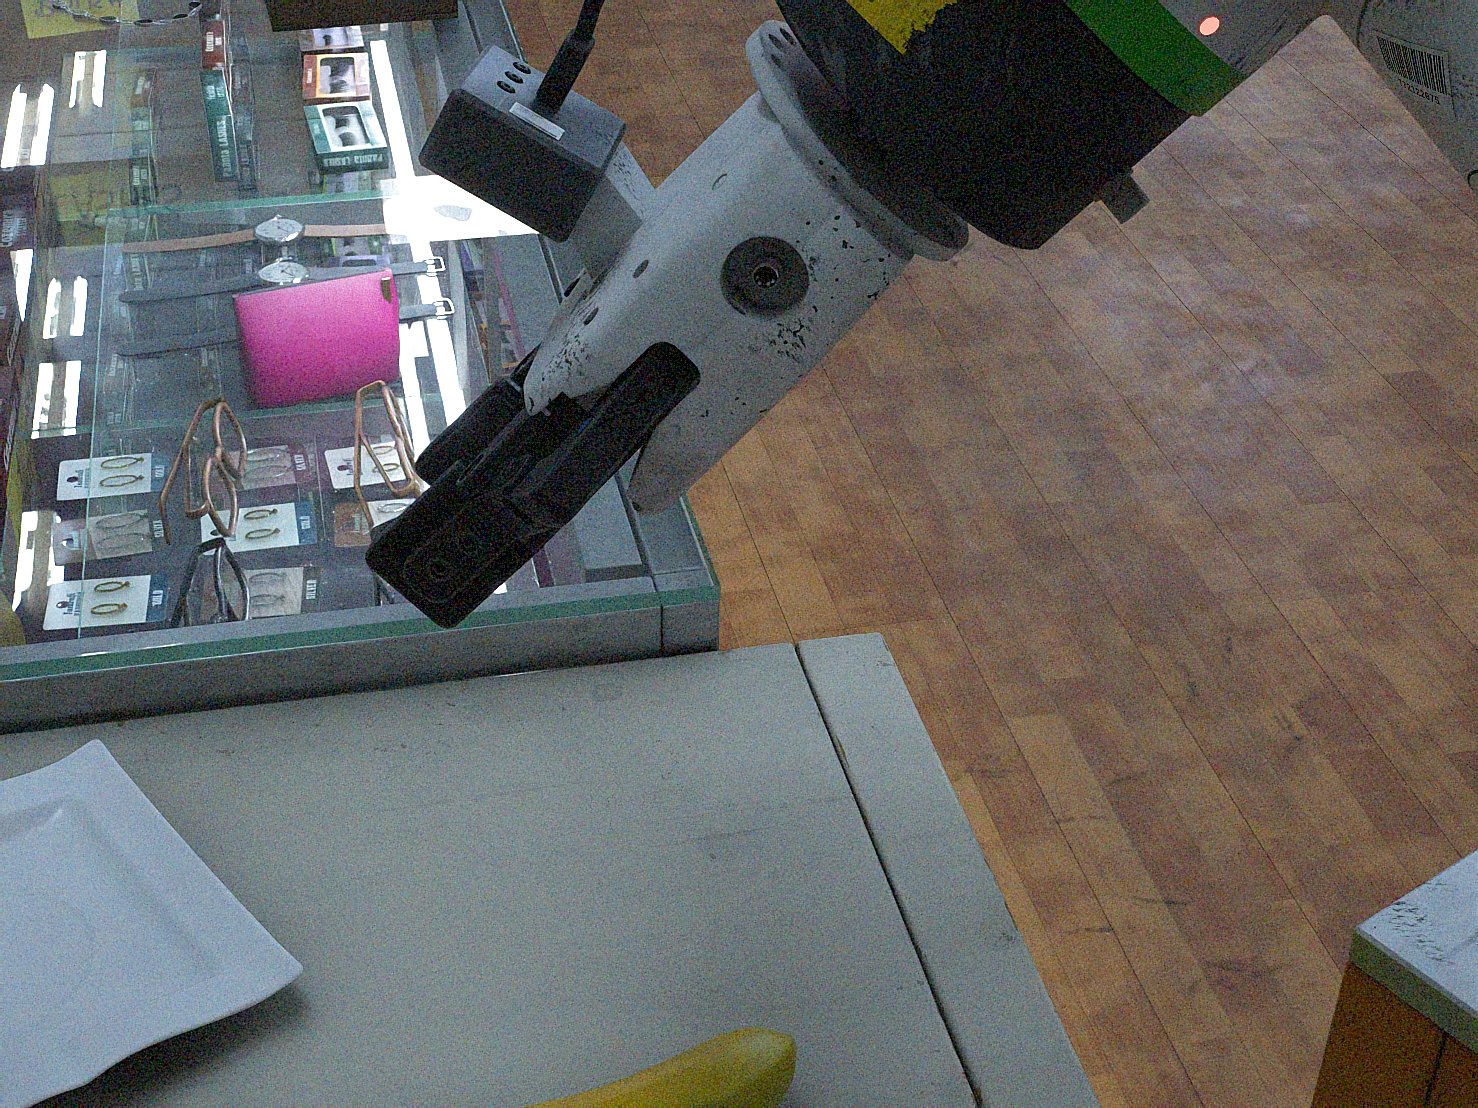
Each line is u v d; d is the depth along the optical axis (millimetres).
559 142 519
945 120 473
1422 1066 697
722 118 3692
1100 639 2427
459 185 525
